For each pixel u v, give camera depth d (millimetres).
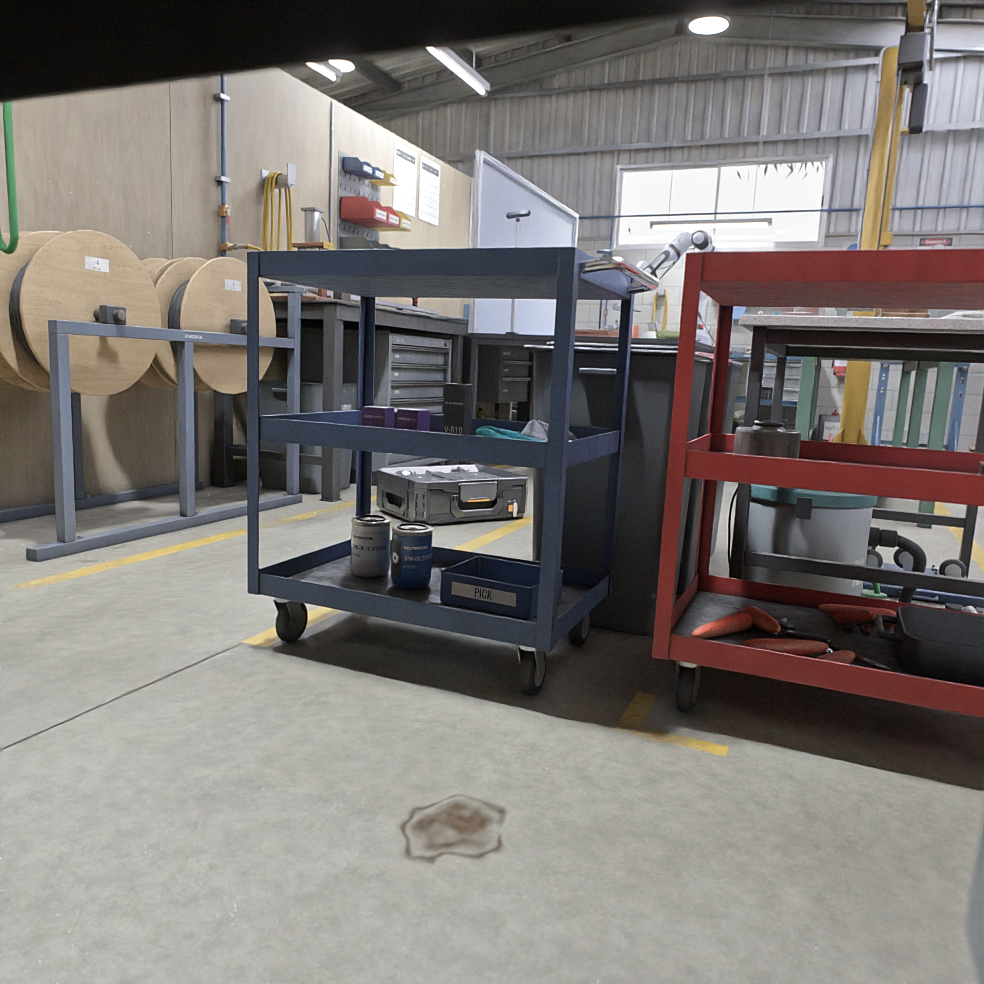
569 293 1364
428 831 1098
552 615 1454
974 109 7283
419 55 8905
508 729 1421
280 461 3805
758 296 1552
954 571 2393
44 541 2615
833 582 2004
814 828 1153
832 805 1218
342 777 1230
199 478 3802
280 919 914
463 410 1777
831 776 1307
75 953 848
